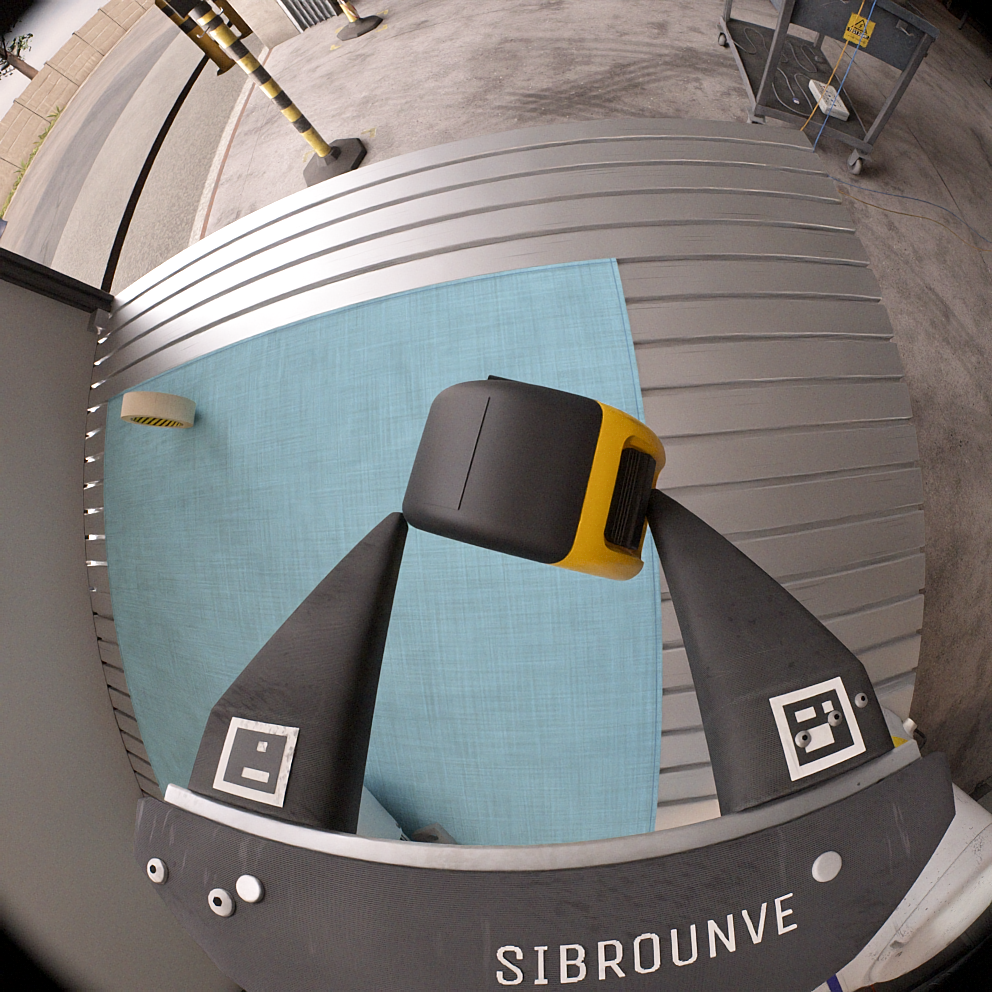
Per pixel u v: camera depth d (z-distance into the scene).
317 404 0.486
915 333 0.974
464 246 0.472
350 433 0.475
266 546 0.490
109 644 0.568
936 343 0.950
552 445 0.104
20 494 0.445
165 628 0.527
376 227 0.491
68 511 0.559
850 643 0.355
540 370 0.438
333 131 1.467
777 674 0.072
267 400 0.502
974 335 0.897
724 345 0.404
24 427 0.456
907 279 0.979
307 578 0.476
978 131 0.755
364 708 0.087
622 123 0.437
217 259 0.550
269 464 0.495
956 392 0.926
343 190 0.508
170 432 0.541
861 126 0.843
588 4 1.283
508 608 0.430
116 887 0.347
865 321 0.368
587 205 0.440
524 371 0.441
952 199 0.890
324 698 0.083
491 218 0.461
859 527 0.363
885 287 1.003
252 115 1.630
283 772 0.068
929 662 0.899
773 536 0.386
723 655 0.080
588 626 0.414
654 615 0.403
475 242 0.466
